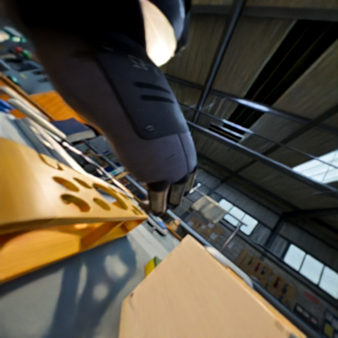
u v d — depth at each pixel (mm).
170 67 4153
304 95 2635
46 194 75
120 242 238
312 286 3643
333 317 3272
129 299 128
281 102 2959
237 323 73
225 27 2424
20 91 738
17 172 75
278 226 4639
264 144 3905
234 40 2754
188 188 98
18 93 745
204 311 86
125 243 249
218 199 5431
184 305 96
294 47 2316
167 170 51
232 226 4621
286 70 2573
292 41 2286
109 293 129
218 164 5928
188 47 3404
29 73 1017
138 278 184
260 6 2244
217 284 97
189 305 94
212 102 4041
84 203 108
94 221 101
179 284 113
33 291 87
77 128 799
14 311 73
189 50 3442
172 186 72
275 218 4981
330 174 3327
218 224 4615
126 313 116
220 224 4617
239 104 3591
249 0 2275
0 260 81
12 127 353
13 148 96
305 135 3081
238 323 72
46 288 94
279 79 2727
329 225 4353
